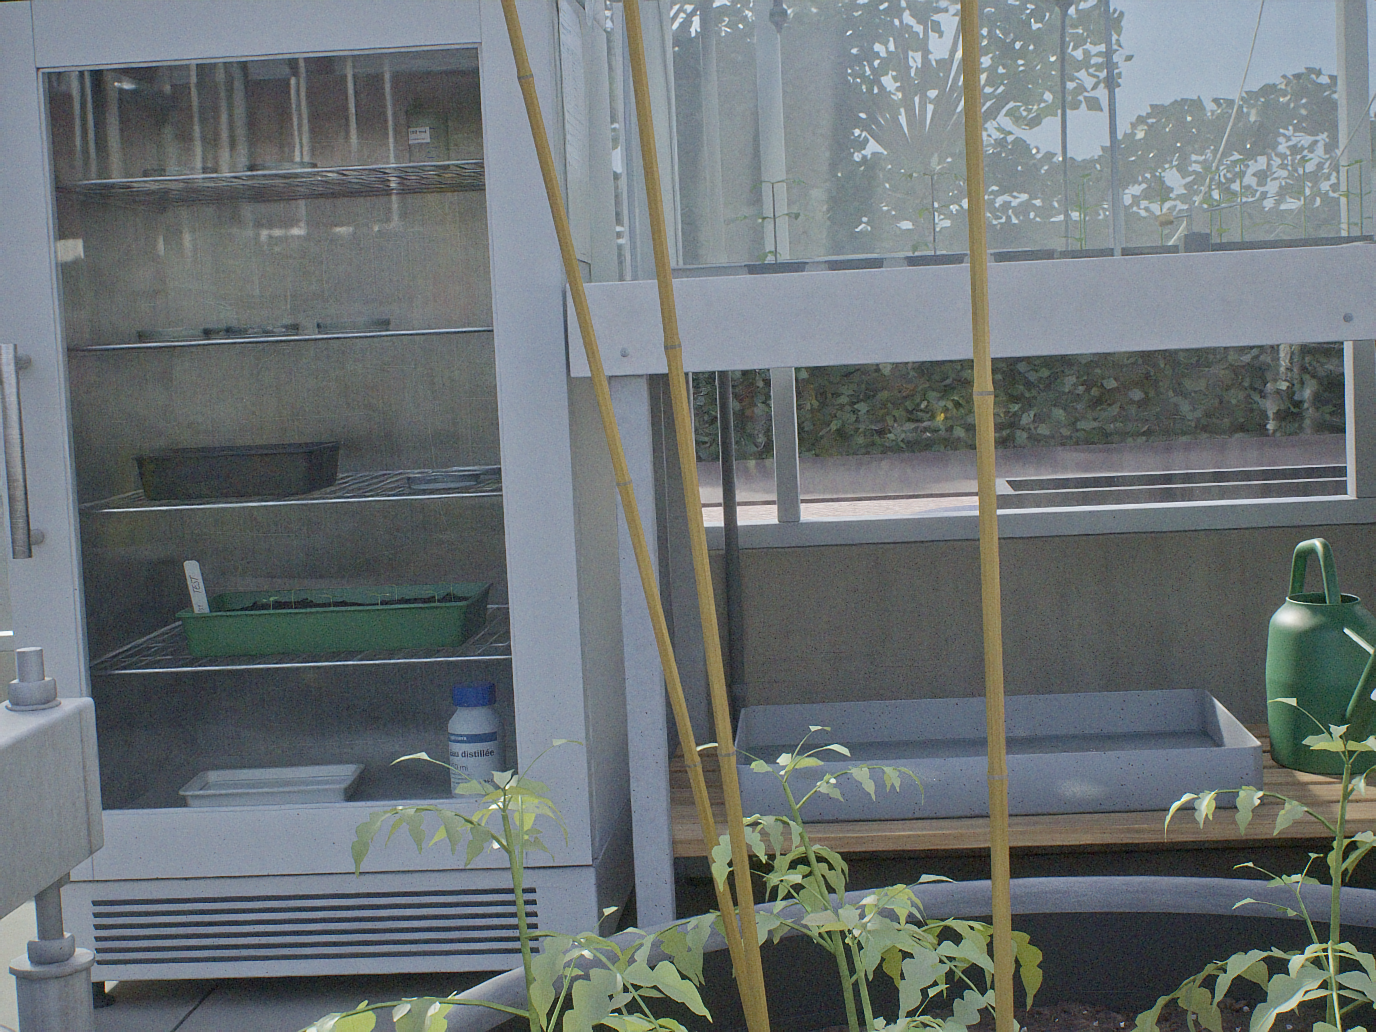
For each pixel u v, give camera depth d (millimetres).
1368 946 1508
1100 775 2591
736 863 1179
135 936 2675
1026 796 2598
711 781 2883
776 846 1287
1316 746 1195
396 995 2718
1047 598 3215
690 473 1148
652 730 2514
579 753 2612
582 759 2613
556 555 2594
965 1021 1254
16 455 2568
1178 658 3209
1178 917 1564
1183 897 1564
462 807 2628
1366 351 3168
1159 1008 1328
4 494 2634
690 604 3137
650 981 1055
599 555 2799
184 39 2574
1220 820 2534
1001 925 1018
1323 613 2752
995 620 1007
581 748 2612
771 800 2614
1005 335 2435
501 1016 1391
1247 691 3206
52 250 2610
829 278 2443
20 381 2621
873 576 3230
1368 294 2404
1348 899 1519
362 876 2656
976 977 1583
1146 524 3206
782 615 3244
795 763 1326
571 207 2648
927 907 1579
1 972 2904
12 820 939
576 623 2600
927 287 2436
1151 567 3201
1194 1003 1341
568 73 2668
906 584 3227
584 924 2642
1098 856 3228
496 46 2549
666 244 1132
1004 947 1019
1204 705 2963
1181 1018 1524
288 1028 2609
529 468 2588
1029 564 3213
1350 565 3181
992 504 1003
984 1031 1526
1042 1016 1554
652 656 2506
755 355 2456
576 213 2689
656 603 1276
